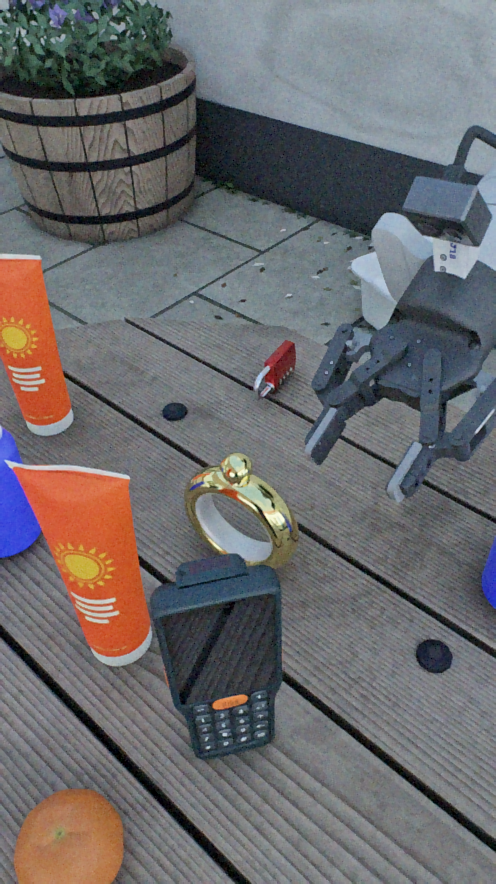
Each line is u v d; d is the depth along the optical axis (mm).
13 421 735
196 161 2525
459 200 405
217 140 2396
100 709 499
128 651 512
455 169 428
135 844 434
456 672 511
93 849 390
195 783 460
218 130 2367
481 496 636
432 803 447
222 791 456
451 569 578
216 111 2326
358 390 481
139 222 2189
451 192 409
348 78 1935
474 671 511
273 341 826
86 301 1949
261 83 2147
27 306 618
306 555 594
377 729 482
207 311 1891
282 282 1990
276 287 1971
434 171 1902
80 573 449
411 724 484
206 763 469
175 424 723
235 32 2110
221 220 2291
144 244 2185
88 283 2021
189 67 2070
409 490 441
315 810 445
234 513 631
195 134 2240
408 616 547
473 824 441
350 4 1814
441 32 1695
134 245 2183
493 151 1768
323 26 1900
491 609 549
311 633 539
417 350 478
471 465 666
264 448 692
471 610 549
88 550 433
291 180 2267
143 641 520
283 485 654
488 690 500
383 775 460
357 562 591
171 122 2045
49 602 567
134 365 800
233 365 794
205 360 804
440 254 461
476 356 460
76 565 444
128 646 508
